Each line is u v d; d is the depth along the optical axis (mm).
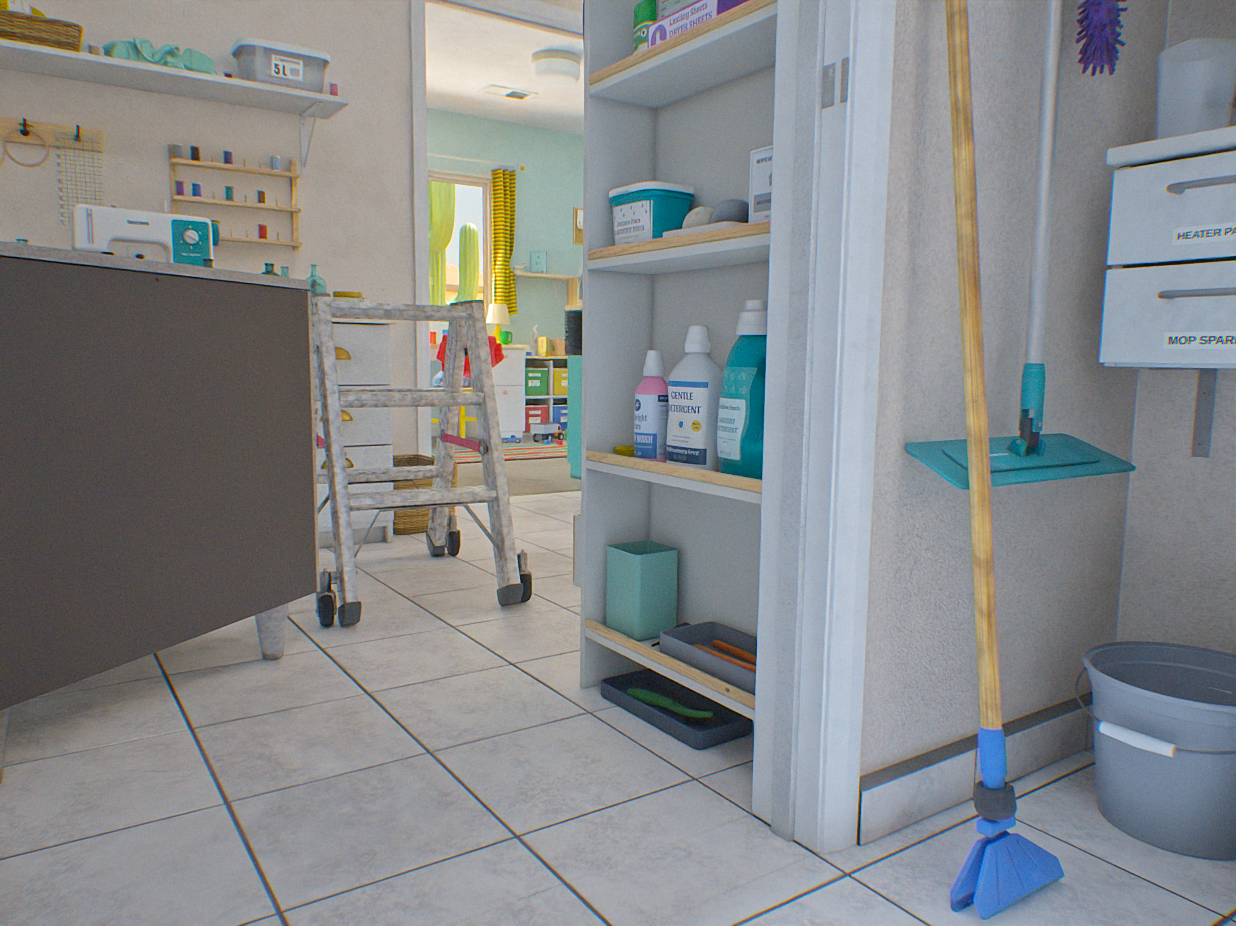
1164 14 1407
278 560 1788
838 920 1019
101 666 1414
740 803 1283
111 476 1414
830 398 1090
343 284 3413
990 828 1053
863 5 1028
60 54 2629
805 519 1134
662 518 1723
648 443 1569
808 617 1143
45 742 1453
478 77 5930
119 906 1028
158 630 1516
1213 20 1362
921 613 1226
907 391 1159
